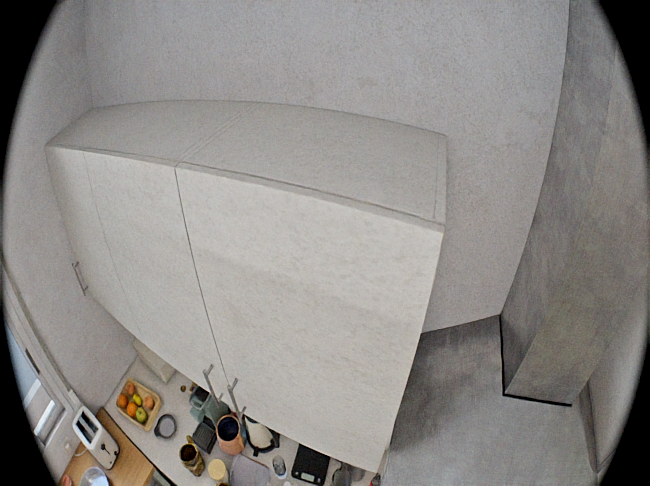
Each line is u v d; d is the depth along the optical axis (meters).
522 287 0.652
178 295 0.741
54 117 0.863
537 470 0.529
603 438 0.532
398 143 0.595
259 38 0.706
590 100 0.343
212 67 0.790
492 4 0.475
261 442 1.319
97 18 0.837
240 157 0.542
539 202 0.603
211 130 0.650
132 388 1.436
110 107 0.999
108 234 0.795
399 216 0.421
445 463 0.605
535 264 0.587
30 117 0.717
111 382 1.433
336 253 0.479
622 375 0.525
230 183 0.496
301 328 0.595
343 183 0.475
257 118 0.691
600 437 0.551
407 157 0.551
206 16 0.717
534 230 0.620
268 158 0.536
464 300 0.834
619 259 0.362
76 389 1.141
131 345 1.612
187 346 0.867
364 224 0.437
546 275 0.514
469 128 0.625
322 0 0.611
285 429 0.861
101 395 1.342
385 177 0.493
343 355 0.587
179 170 0.530
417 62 0.606
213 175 0.503
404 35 0.588
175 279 0.711
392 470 0.653
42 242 0.905
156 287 0.782
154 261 0.721
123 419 1.335
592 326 0.444
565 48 0.433
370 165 0.521
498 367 0.682
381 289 0.479
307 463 1.306
